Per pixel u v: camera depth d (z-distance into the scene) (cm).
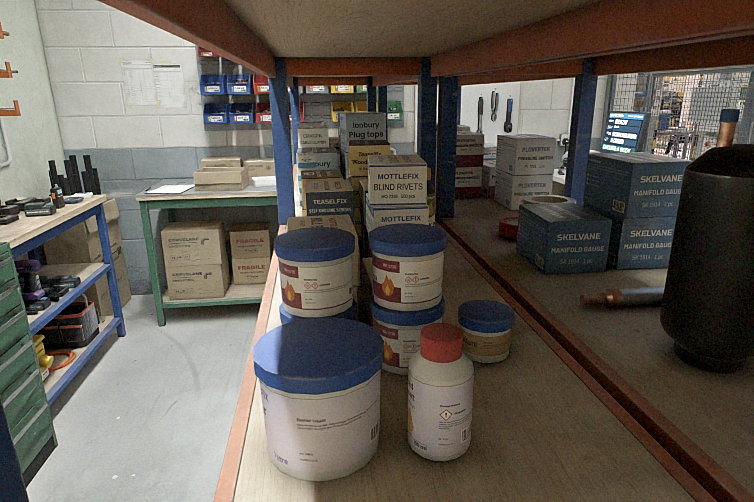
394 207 71.1
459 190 136.0
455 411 37.2
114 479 204.3
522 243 87.7
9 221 234.1
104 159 362.7
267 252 366.3
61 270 299.5
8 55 297.9
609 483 36.6
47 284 268.4
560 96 393.1
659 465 38.3
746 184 43.9
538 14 50.3
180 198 315.3
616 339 58.0
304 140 166.5
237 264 365.6
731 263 46.0
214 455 217.4
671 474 37.4
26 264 236.3
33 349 209.2
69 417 244.4
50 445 219.1
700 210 47.1
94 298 330.5
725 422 43.2
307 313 47.5
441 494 35.7
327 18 51.4
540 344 57.0
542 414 44.5
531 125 396.8
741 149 45.5
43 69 336.3
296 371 34.4
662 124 809.6
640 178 76.0
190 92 357.2
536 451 39.9
